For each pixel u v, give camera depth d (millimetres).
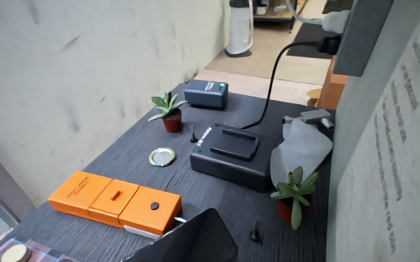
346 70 465
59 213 460
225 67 3072
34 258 399
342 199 357
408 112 215
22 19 1172
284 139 594
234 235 414
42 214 460
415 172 178
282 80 2755
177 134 625
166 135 623
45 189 1462
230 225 427
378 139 269
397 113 238
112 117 1796
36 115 1314
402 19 315
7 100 1186
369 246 226
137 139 613
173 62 2383
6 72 1159
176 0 2216
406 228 172
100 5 1517
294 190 397
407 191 182
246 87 2663
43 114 1344
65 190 453
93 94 1599
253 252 393
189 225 393
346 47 445
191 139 597
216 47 3295
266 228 422
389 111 260
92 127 1652
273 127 636
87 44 1487
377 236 214
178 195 434
